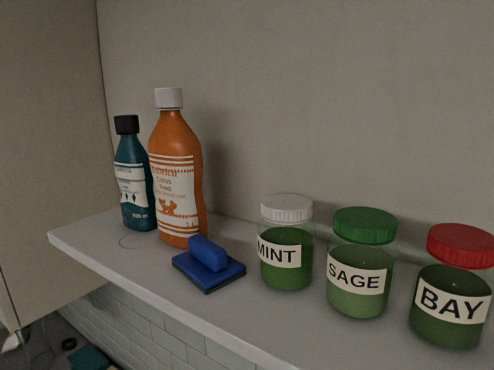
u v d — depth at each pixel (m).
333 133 0.433
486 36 0.304
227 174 0.572
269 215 0.346
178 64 0.570
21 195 0.610
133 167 0.497
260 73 0.476
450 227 0.279
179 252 0.463
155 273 0.411
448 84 0.336
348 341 0.287
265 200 0.366
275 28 0.442
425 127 0.364
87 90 0.695
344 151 0.431
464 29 0.312
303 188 0.485
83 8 0.648
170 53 0.575
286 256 0.344
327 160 0.449
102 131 0.742
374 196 0.423
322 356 0.272
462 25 0.312
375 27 0.365
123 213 0.545
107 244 0.495
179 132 0.421
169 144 0.421
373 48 0.374
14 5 0.549
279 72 0.457
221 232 0.523
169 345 0.862
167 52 0.579
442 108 0.347
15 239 0.610
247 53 0.480
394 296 0.347
